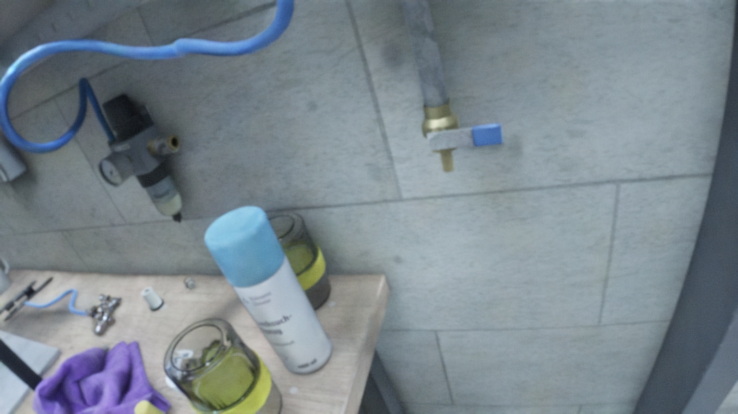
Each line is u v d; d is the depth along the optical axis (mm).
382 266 547
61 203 653
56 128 538
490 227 469
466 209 462
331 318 505
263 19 378
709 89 313
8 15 292
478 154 417
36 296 748
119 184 445
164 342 535
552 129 381
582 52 330
